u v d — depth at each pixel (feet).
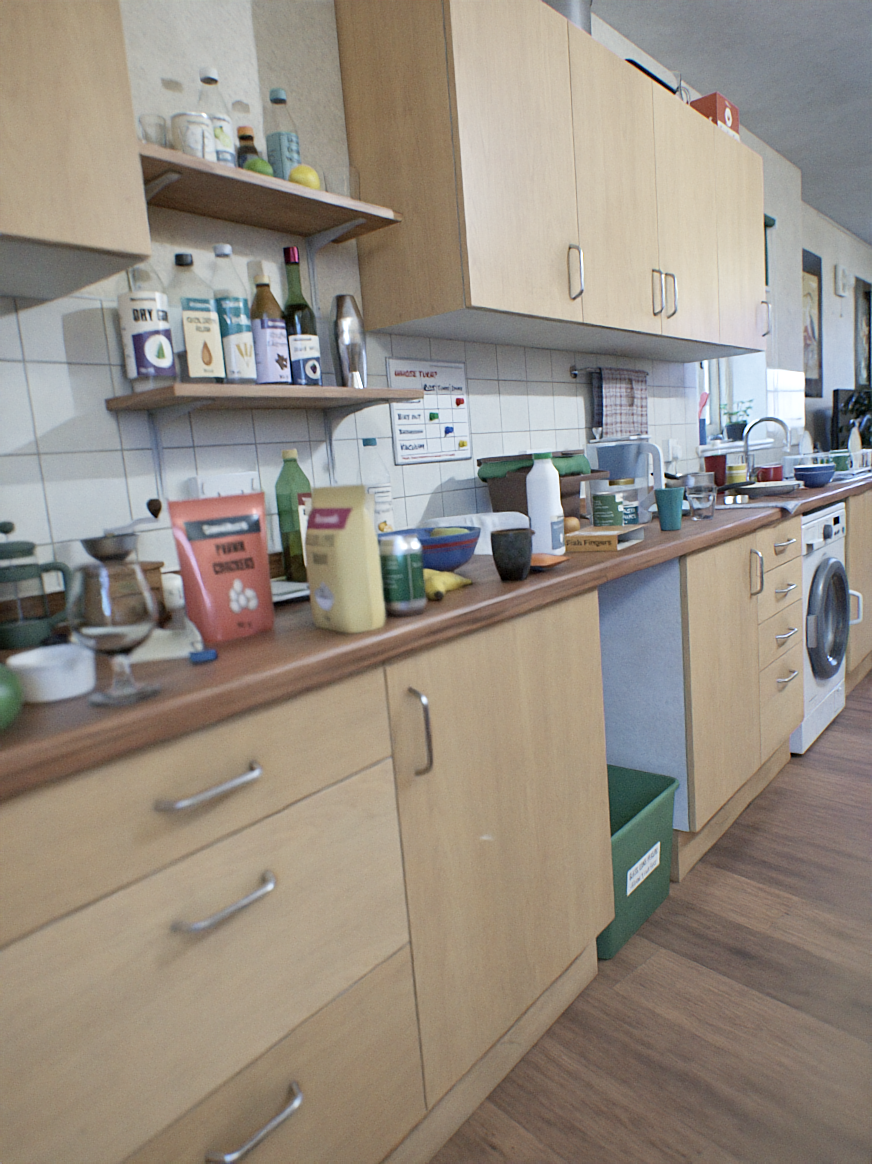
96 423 4.603
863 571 10.943
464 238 5.509
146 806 2.762
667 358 10.159
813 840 7.324
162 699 2.761
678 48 9.682
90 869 2.615
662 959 5.821
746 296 9.710
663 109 7.780
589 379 8.942
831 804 7.993
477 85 5.527
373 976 3.673
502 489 6.781
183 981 2.899
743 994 5.386
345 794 3.496
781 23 9.296
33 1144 2.502
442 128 5.462
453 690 4.058
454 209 5.510
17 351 4.258
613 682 6.879
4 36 3.184
